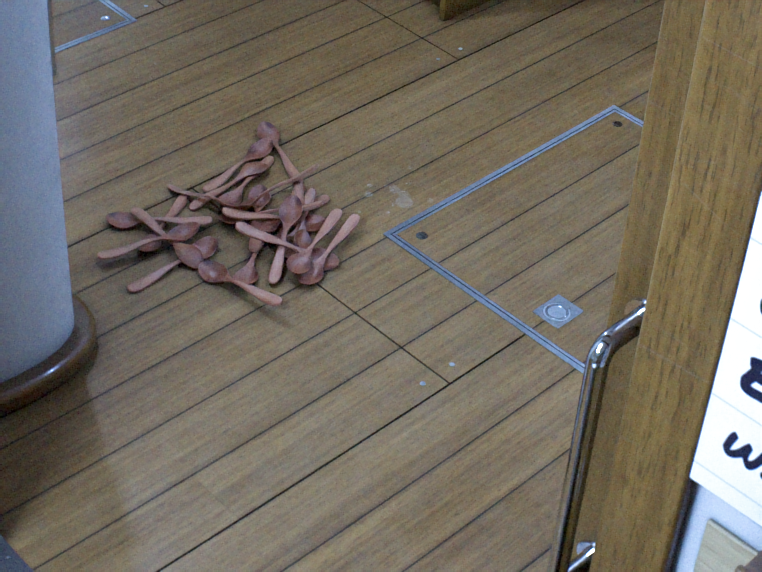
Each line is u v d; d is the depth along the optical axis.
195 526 2.204
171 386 2.448
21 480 2.242
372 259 2.769
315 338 2.578
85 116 3.068
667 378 0.821
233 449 2.344
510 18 3.545
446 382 2.515
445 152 3.072
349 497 2.283
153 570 2.126
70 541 2.154
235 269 2.711
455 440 2.404
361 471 2.330
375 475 2.326
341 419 2.422
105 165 2.935
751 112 0.714
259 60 3.302
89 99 3.120
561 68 3.379
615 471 0.882
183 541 2.177
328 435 2.389
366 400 2.463
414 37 3.437
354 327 2.610
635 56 3.449
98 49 3.284
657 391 0.831
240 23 3.425
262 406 2.430
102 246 2.729
